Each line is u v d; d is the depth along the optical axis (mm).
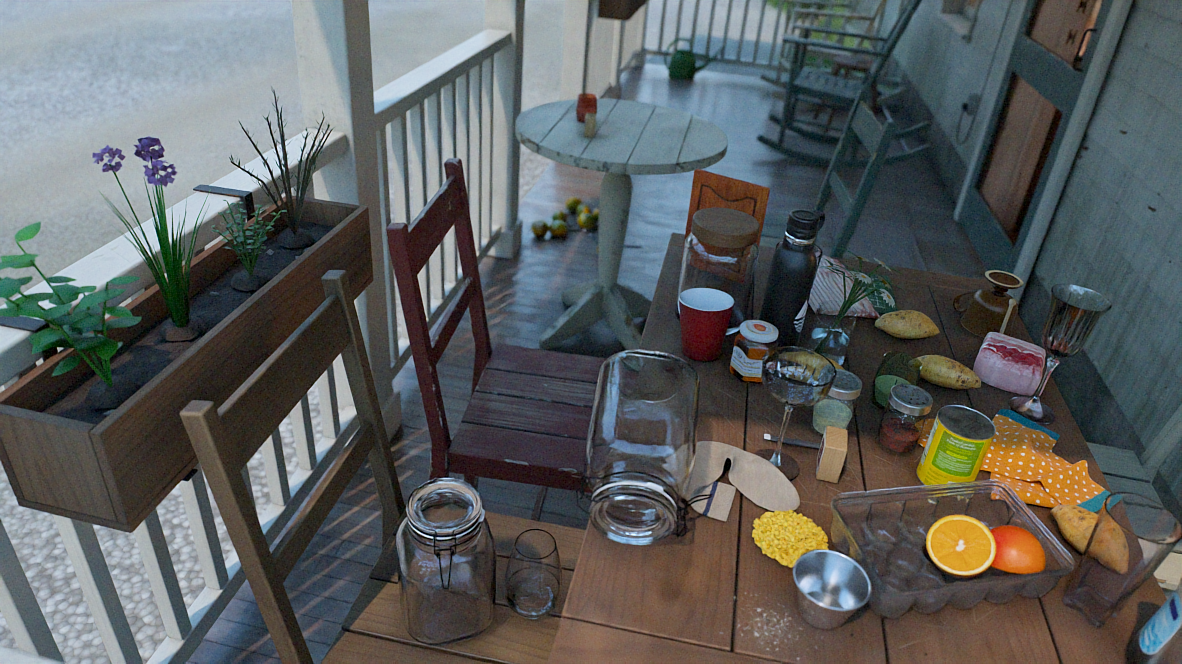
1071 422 1258
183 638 1480
